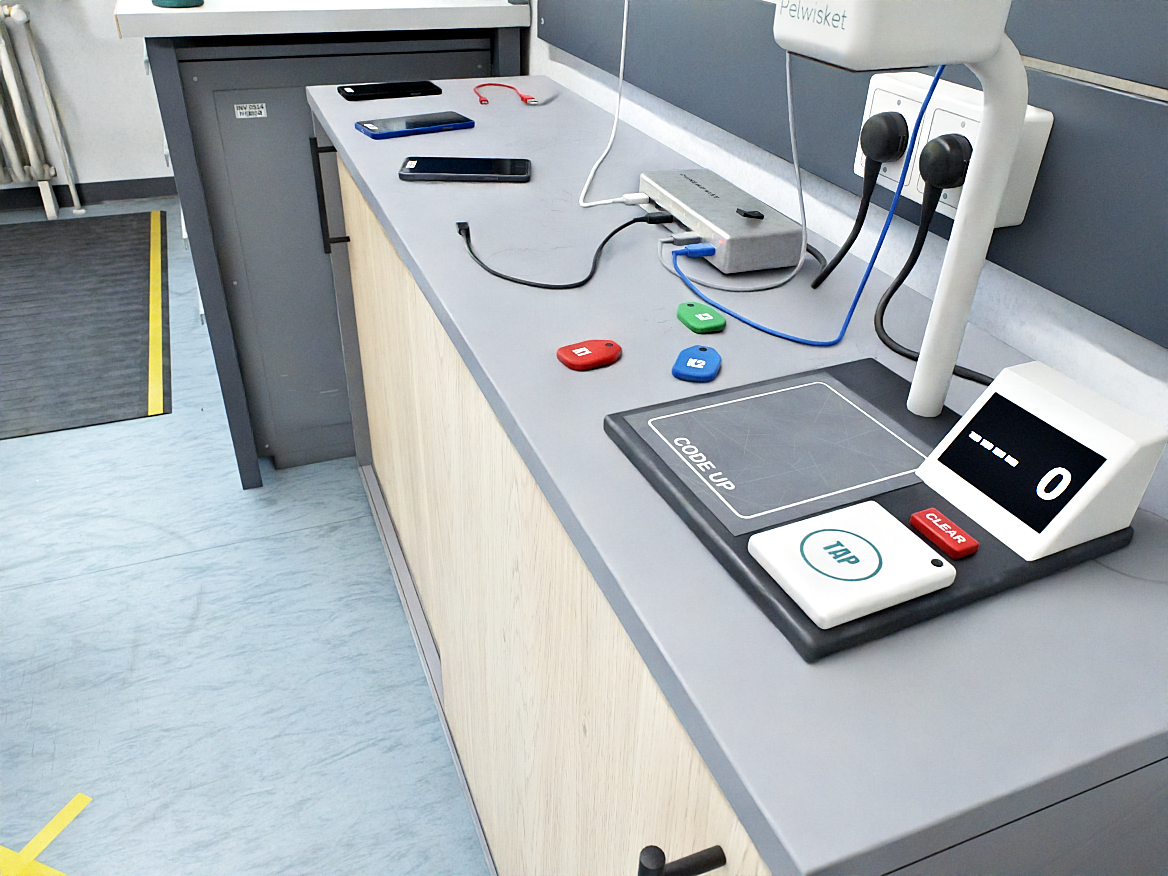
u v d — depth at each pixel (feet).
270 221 5.362
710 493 1.643
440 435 3.010
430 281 2.549
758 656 1.370
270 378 5.874
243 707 4.513
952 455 1.676
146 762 4.224
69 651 4.792
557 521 1.901
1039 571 1.516
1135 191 1.869
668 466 1.715
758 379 2.115
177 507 5.868
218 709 4.497
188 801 4.058
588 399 2.013
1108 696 1.324
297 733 4.389
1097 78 1.927
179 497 5.959
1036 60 2.059
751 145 3.286
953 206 2.167
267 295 5.585
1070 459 1.523
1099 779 1.273
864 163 2.437
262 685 4.635
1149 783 1.379
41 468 6.190
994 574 1.479
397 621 5.053
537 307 2.421
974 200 1.658
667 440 1.790
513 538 2.300
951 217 2.182
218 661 4.764
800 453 1.765
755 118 3.116
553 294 2.497
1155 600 1.504
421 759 4.284
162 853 3.844
